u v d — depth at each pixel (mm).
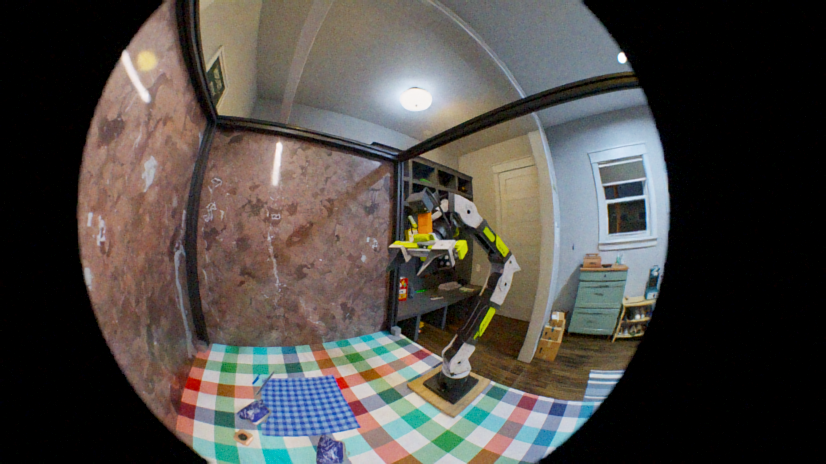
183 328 290
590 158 1168
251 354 472
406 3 488
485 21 716
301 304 664
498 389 309
